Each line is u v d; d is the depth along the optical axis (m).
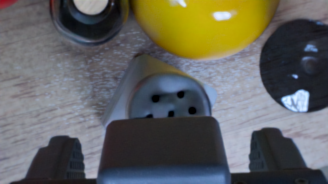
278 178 0.195
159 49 0.402
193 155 0.161
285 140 0.238
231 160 0.408
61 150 0.238
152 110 0.305
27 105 0.392
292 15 0.412
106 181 0.156
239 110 0.409
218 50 0.345
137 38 0.400
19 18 0.391
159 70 0.332
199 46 0.341
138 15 0.351
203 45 0.340
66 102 0.395
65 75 0.395
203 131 0.175
